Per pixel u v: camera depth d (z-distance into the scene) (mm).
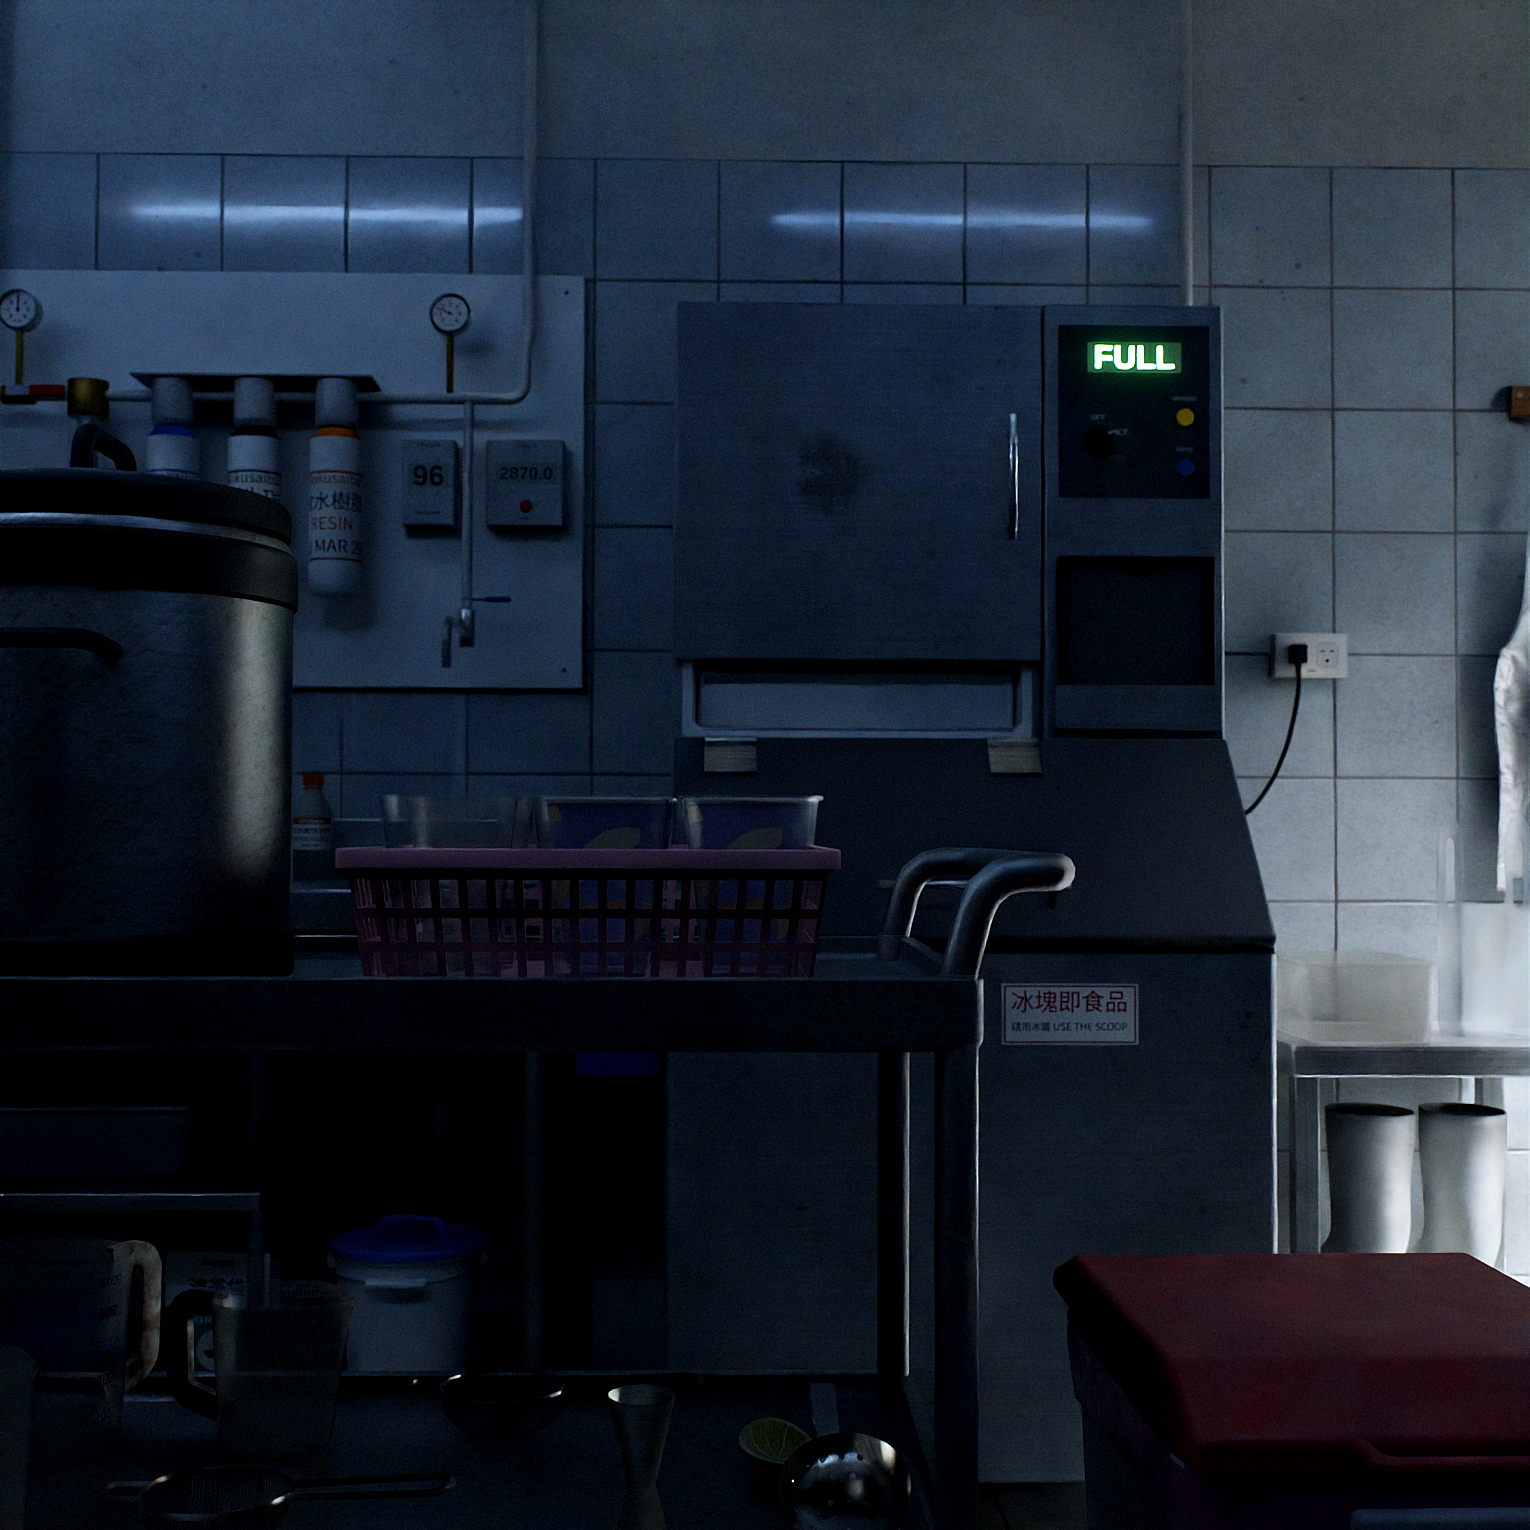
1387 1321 1231
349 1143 3129
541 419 3157
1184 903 2416
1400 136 3220
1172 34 3217
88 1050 1084
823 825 2498
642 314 3183
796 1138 2375
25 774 1177
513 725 3156
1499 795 3189
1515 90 3227
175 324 3148
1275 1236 2387
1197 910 2409
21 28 3174
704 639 2641
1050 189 3204
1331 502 3199
